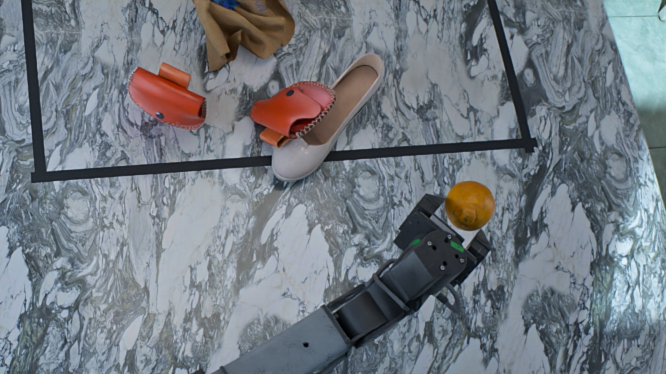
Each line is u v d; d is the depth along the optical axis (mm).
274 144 1773
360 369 1689
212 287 1734
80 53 1883
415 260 1286
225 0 1854
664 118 2763
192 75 1872
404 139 1839
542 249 1771
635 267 1762
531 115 1864
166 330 1707
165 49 1890
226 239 1765
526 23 1935
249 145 1827
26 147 1815
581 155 1838
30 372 1677
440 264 1284
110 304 1720
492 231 1780
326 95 1764
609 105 1878
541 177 1820
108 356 1689
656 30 2867
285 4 1902
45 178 1795
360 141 1835
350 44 1905
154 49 1889
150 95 1748
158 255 1752
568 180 1819
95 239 1759
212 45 1880
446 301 1391
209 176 1804
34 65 1872
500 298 1737
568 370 1693
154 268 1744
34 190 1788
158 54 1886
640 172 1829
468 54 1906
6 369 1678
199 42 1897
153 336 1703
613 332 1718
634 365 1697
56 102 1847
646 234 1785
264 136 1799
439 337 1711
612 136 1854
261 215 1781
